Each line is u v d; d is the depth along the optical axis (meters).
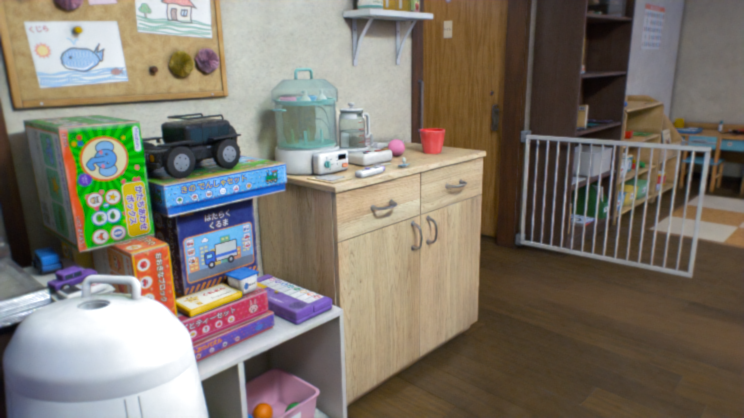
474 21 3.546
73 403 0.789
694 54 5.307
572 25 3.123
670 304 2.727
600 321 2.561
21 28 1.380
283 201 1.888
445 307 2.260
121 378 0.794
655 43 4.886
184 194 1.374
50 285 1.191
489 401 1.976
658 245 3.577
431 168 2.015
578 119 3.471
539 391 2.032
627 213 4.318
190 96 1.727
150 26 1.607
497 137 3.598
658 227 3.926
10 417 0.843
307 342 1.854
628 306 2.711
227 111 1.852
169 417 0.839
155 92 1.650
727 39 5.105
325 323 1.760
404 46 2.454
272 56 1.948
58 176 1.260
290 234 1.898
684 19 5.308
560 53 3.202
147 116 1.656
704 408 1.927
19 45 1.382
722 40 5.133
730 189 5.026
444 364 2.220
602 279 3.045
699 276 3.067
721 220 4.066
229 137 1.514
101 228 1.286
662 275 3.088
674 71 5.435
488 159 3.679
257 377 1.867
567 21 3.138
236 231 1.560
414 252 2.038
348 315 1.824
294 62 2.023
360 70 2.278
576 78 3.166
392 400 1.991
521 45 3.235
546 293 2.874
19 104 1.397
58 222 1.337
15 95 1.388
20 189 1.445
